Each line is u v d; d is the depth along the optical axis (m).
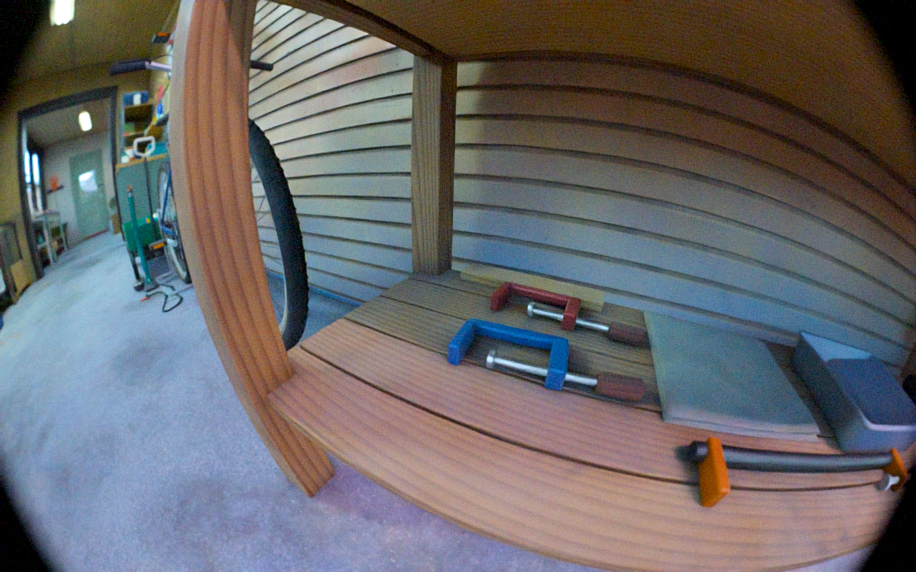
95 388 0.393
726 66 0.229
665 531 0.145
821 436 0.149
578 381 0.313
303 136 0.835
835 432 0.132
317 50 0.685
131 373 0.505
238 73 0.172
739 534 0.111
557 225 0.603
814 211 0.283
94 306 0.787
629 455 0.226
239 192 0.218
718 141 0.371
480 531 0.179
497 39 0.373
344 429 0.260
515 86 0.527
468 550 0.315
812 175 0.263
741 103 0.312
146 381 0.501
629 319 0.476
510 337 0.396
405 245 0.801
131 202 0.864
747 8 0.096
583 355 0.384
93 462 0.221
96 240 2.768
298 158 0.890
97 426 0.302
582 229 0.581
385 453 0.239
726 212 0.411
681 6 0.155
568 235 0.597
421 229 0.614
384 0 0.246
